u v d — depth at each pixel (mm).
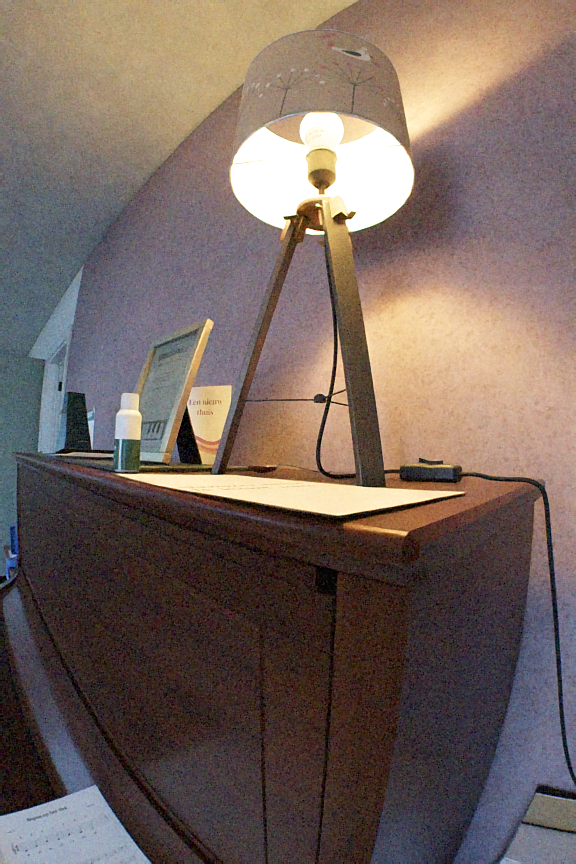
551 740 337
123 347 1422
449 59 489
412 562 103
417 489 255
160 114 1130
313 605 160
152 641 278
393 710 122
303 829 149
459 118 488
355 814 123
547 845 240
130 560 311
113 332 1546
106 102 1013
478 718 234
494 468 453
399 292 569
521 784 343
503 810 346
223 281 928
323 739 148
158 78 947
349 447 620
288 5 688
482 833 352
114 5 589
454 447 495
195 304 1020
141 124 1169
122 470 344
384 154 482
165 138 1271
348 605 141
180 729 246
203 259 1018
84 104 994
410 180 411
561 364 399
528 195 420
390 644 126
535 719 361
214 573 214
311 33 312
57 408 2977
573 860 191
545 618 383
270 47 334
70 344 2244
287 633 170
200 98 1074
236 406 403
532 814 299
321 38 309
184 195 1185
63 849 216
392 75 351
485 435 465
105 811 304
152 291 1264
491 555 217
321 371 673
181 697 244
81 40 693
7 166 1213
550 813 281
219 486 238
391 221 584
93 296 1924
